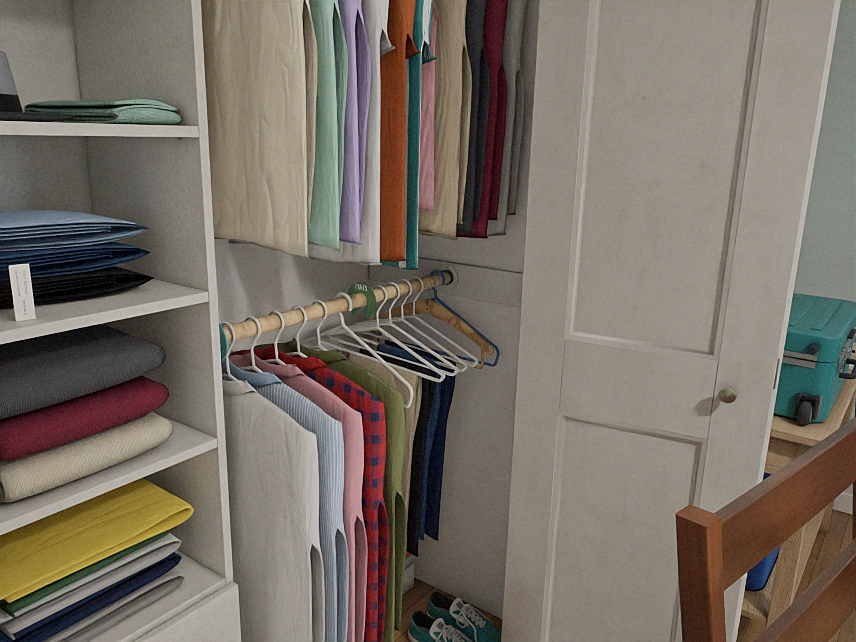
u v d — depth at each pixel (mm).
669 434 1387
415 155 1387
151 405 1195
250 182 1209
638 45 1261
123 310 1100
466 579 2167
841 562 878
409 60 1353
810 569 2398
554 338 1447
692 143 1258
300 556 1338
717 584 645
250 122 1177
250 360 1502
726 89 1215
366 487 1468
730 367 1305
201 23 1122
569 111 1331
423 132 1452
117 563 1227
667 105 1262
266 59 1123
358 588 1493
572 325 1432
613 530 1496
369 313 1663
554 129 1351
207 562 1403
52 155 1321
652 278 1342
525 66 1717
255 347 1689
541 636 1626
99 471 1161
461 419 2054
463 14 1427
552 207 1387
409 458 1751
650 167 1299
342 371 1528
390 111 1342
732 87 1210
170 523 1271
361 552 1466
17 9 1231
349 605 1472
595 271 1388
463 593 2186
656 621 1499
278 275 1843
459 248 1939
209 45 1204
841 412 1792
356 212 1259
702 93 1233
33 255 1073
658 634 1503
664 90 1259
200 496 1370
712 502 1377
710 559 633
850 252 2594
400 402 1474
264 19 1109
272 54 1116
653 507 1444
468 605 2046
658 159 1289
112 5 1226
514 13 1589
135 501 1299
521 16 1599
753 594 1907
